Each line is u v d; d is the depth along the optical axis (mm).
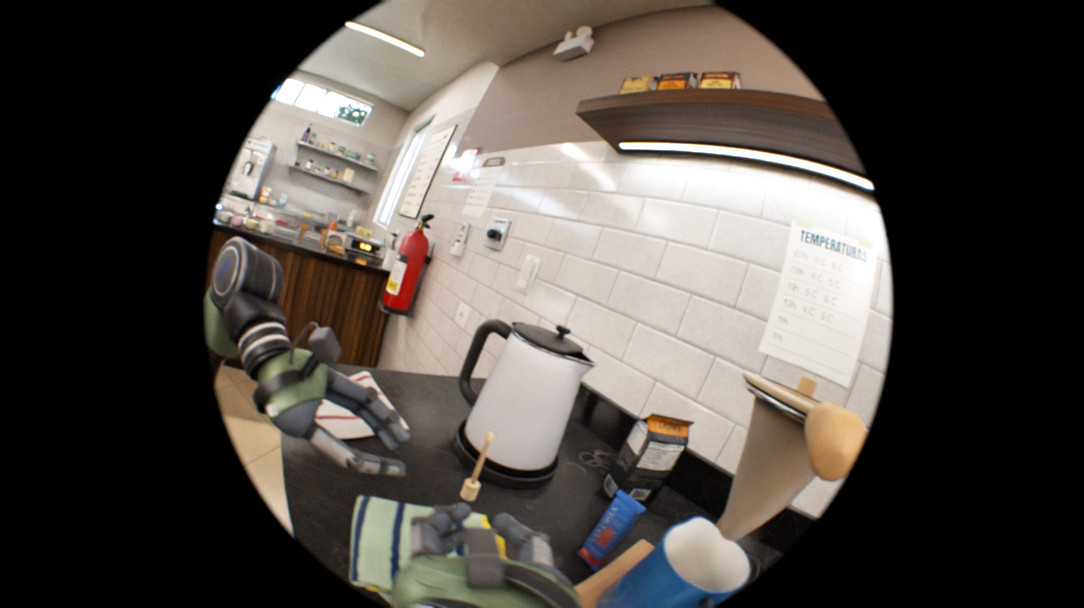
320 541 171
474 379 744
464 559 107
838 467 52
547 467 443
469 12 1099
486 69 1840
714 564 206
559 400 419
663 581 165
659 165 722
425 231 1740
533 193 1064
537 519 353
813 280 430
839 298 385
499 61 1593
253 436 915
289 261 1337
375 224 2979
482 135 1506
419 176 2106
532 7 1002
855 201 362
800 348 431
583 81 1012
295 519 174
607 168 845
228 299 171
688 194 654
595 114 659
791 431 147
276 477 820
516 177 1165
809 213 446
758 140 457
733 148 526
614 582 225
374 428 289
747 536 377
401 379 585
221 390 962
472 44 1434
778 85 483
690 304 612
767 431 166
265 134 2279
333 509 222
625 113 604
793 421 147
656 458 425
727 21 577
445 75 2383
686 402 574
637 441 435
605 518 292
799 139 371
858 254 358
